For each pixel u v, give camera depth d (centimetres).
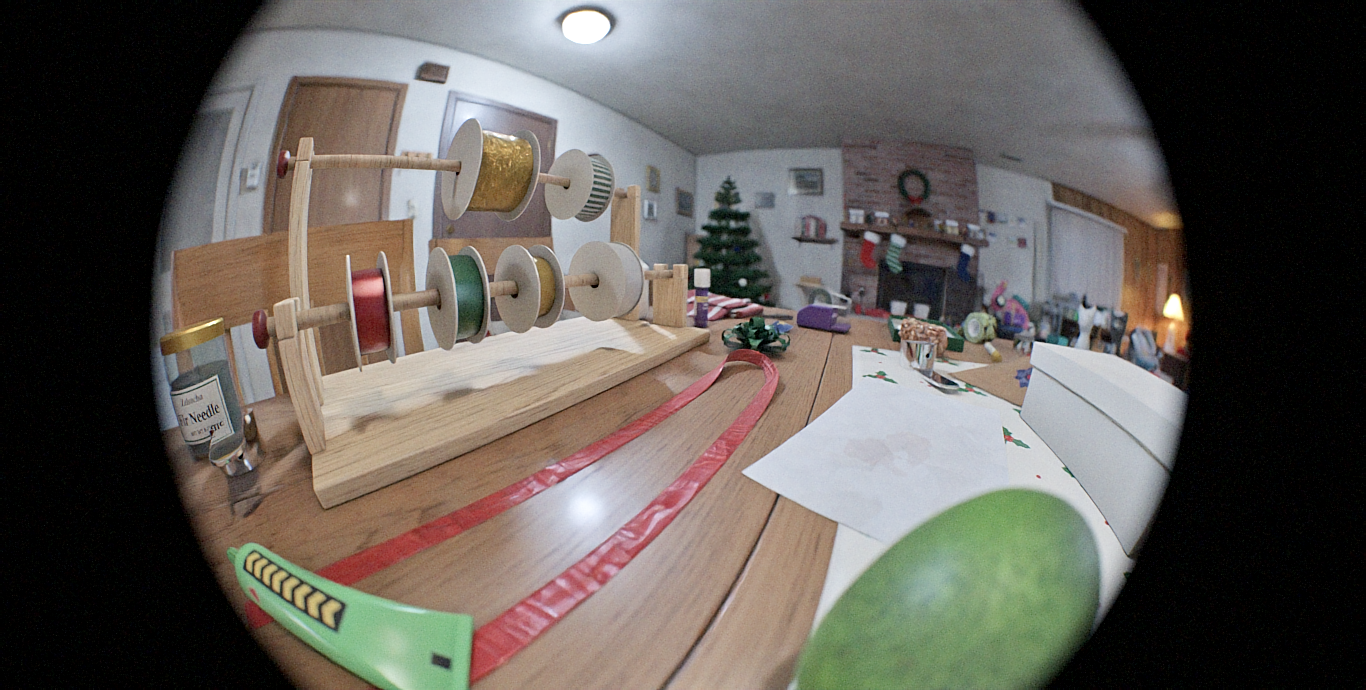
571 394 22.2
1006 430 14.5
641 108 276.5
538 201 228.4
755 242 332.4
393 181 127.7
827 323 48.9
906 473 13.2
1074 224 151.0
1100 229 118.5
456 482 12.4
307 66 45.9
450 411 16.8
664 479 14.9
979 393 21.6
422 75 114.9
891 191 276.9
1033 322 201.9
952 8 59.1
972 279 240.7
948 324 247.4
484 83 158.7
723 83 219.9
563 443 17.5
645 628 6.8
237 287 10.8
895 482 12.7
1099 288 134.8
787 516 11.9
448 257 17.3
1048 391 12.0
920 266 276.0
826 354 36.6
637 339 36.6
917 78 140.4
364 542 6.7
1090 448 5.8
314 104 63.4
